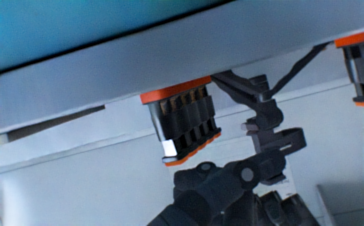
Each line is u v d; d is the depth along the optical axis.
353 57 0.335
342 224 0.886
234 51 0.227
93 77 0.244
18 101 0.255
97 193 0.980
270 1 0.220
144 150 0.943
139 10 0.255
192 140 0.358
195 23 0.229
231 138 0.901
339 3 0.214
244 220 0.192
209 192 0.189
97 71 0.243
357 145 0.856
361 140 0.853
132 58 0.238
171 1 0.251
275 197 0.323
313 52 0.515
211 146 0.908
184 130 0.334
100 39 0.263
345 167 0.867
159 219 0.182
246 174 0.197
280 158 0.206
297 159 0.883
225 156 0.908
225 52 0.228
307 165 0.881
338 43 0.346
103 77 0.243
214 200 0.188
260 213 0.317
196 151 0.345
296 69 0.517
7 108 0.257
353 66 0.342
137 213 0.969
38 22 0.268
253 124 0.557
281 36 0.221
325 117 0.859
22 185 1.013
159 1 0.252
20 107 0.256
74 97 0.248
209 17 0.227
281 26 0.221
